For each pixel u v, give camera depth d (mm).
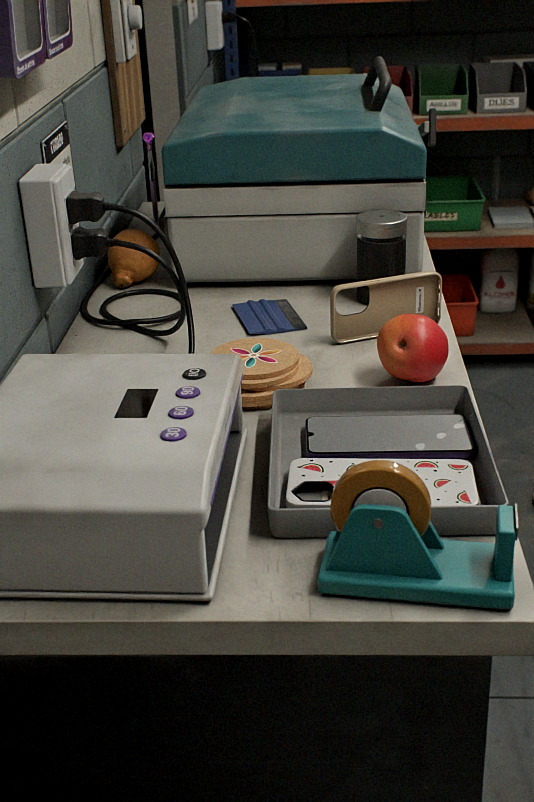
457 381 1060
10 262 1020
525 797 1759
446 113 2983
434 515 794
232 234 1303
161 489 712
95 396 829
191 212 1292
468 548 759
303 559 785
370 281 1139
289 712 758
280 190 1274
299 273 1322
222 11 2768
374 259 1233
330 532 786
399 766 777
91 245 1096
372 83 1504
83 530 716
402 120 1338
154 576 729
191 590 732
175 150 1258
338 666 736
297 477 865
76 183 1294
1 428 784
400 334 1021
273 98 1437
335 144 1246
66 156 1233
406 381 1065
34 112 1113
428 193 3398
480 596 714
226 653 735
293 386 1020
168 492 710
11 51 888
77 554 726
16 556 731
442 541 769
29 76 1096
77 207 1077
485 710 748
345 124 1257
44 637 736
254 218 1293
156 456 735
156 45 2293
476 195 3236
